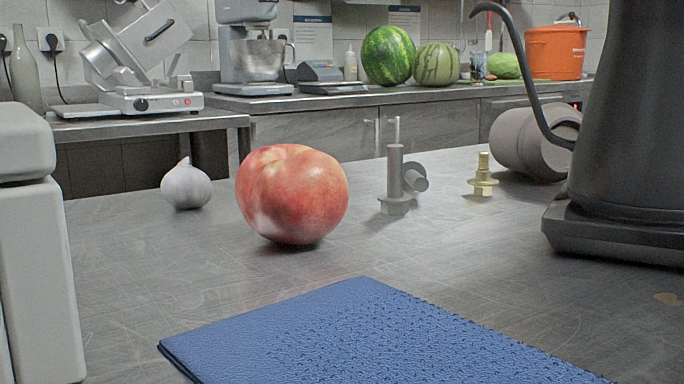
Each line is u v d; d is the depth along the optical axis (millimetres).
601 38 3619
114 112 1832
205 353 293
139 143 2372
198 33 2415
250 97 2101
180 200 567
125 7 2243
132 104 1810
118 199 633
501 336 310
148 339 319
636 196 407
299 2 2637
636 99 405
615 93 418
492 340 304
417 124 2335
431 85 2475
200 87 2446
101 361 296
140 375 283
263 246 470
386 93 2204
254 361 285
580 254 432
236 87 2132
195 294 378
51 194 243
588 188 436
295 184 427
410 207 580
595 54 3668
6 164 231
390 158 545
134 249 468
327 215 441
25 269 243
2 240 236
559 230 426
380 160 836
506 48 3417
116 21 2235
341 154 2163
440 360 283
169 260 441
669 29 392
